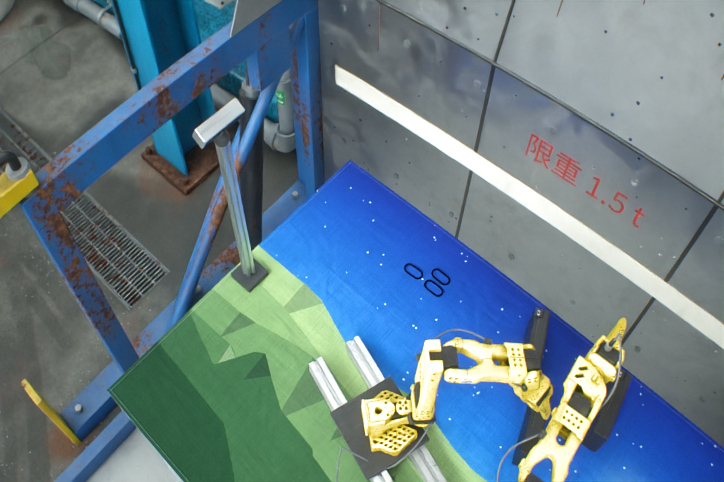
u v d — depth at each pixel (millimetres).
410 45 1416
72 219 2384
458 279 1320
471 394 1190
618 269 1373
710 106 1013
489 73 1301
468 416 1169
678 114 1060
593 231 1362
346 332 1265
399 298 1300
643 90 1086
